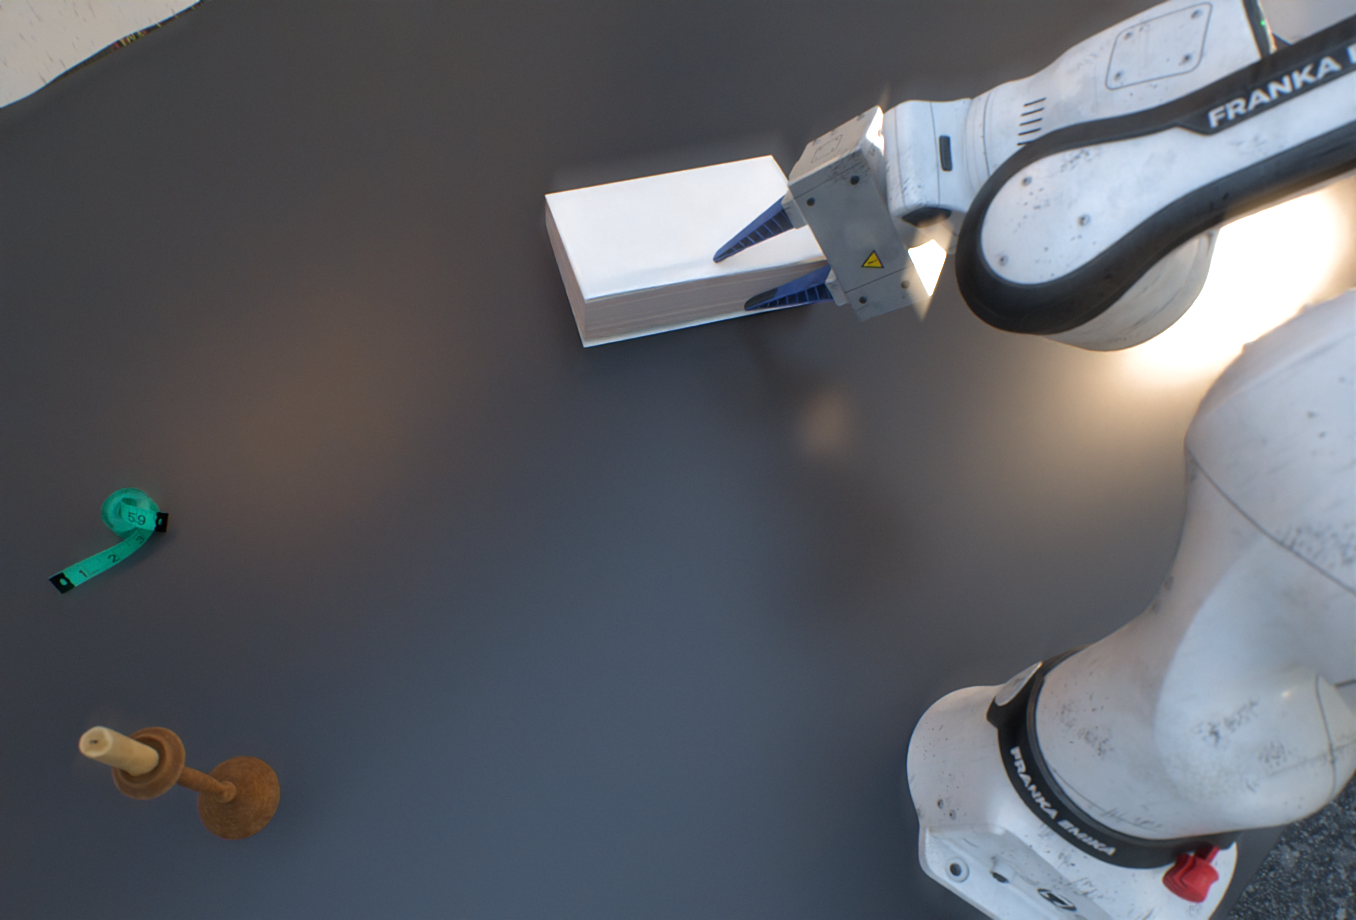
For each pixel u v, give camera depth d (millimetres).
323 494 656
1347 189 794
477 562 635
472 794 568
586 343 714
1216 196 361
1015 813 474
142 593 622
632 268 679
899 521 653
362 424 682
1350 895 1421
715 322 726
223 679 597
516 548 640
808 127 821
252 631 611
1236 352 720
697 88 841
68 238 755
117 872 546
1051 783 436
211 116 817
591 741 583
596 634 614
